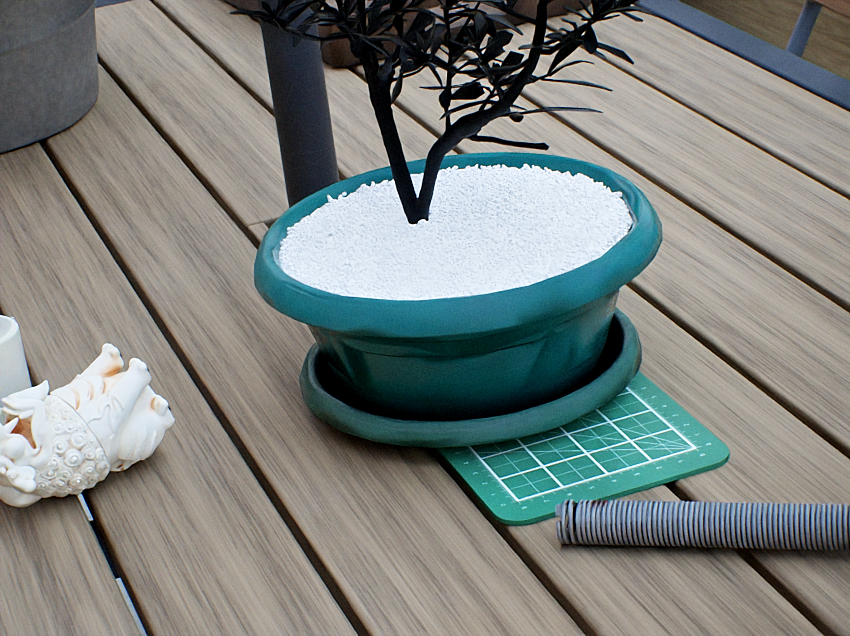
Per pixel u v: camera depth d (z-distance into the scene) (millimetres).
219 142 1581
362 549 988
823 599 899
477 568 959
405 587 952
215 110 1657
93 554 1016
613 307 1088
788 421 1054
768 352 1131
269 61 1330
